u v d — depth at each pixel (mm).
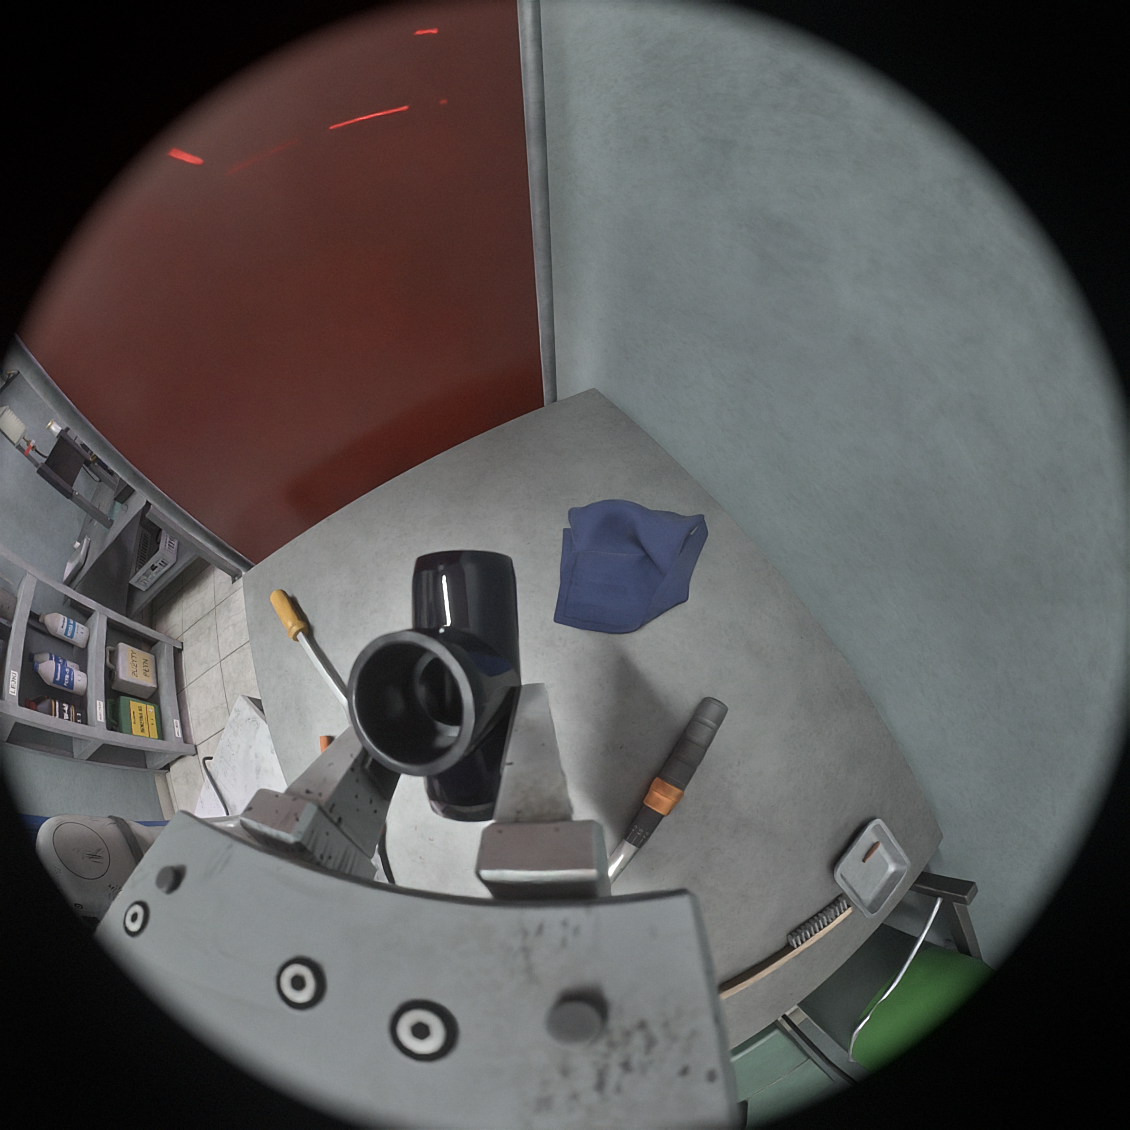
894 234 93
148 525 1090
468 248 286
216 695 1037
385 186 185
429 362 386
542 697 93
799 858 222
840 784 249
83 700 491
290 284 213
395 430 438
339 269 232
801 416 252
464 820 84
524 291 368
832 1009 142
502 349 427
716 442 368
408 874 232
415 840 248
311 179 141
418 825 255
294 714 296
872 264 121
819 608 338
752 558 363
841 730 274
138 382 162
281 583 364
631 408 475
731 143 125
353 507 408
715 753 278
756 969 165
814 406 235
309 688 309
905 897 265
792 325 208
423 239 253
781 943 180
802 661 310
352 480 457
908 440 172
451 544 379
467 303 345
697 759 254
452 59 88
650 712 299
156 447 222
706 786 266
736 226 184
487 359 429
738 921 200
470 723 67
